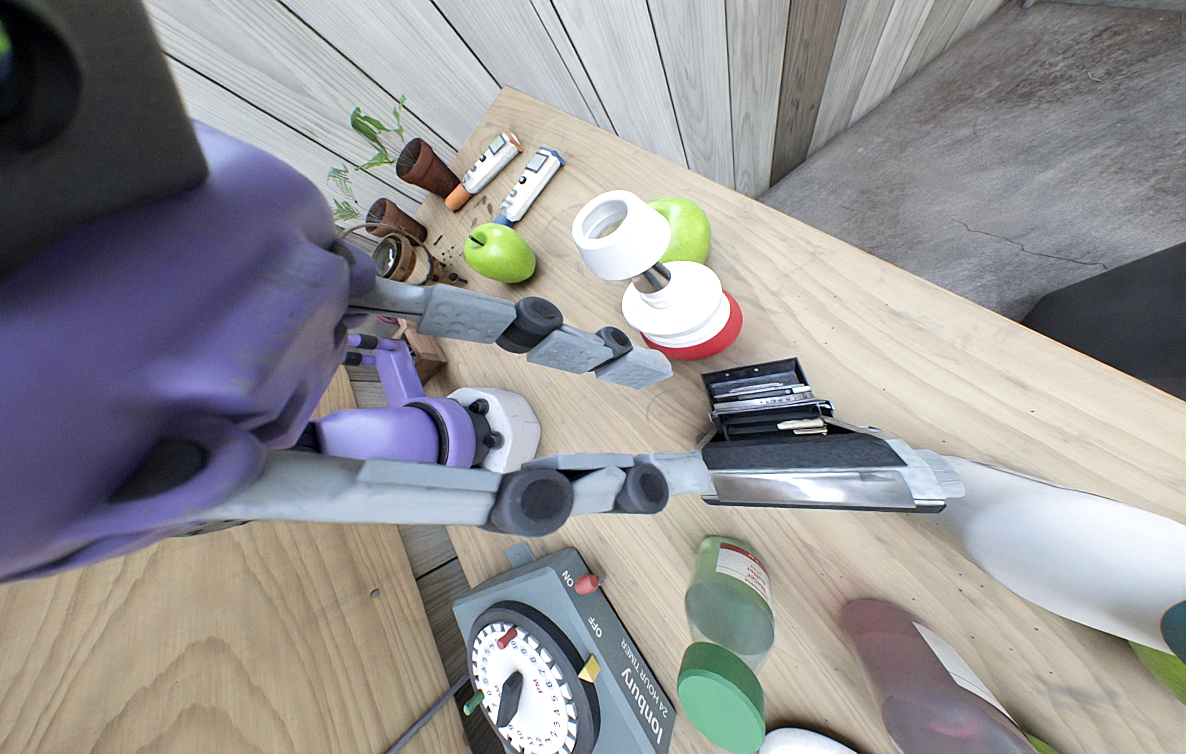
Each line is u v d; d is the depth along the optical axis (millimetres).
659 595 235
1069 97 694
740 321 186
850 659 174
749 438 144
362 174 472
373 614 280
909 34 708
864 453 97
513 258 296
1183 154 609
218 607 227
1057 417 146
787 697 187
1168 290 427
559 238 333
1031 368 151
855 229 877
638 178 287
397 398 311
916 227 808
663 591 234
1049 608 92
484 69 428
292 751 202
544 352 74
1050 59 716
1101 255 648
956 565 157
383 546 327
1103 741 130
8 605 180
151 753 174
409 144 407
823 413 145
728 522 215
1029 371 152
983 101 767
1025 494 102
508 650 233
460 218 443
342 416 216
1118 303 488
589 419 287
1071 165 682
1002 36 762
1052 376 148
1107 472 137
